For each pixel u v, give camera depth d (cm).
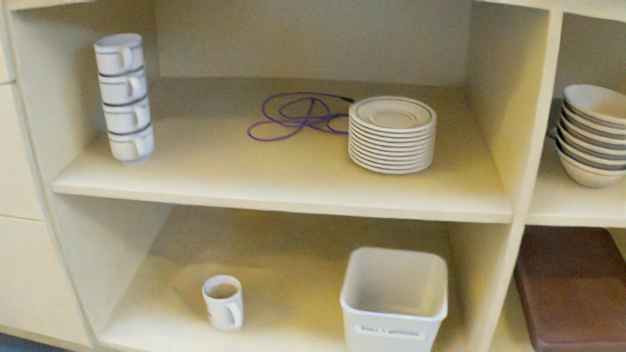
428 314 107.0
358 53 121.3
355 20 117.4
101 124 100.0
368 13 116.2
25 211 81.5
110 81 78.2
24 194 79.6
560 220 73.6
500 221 74.9
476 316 92.7
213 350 99.2
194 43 124.4
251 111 107.7
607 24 108.4
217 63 126.4
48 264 87.2
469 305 100.2
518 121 73.7
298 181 82.5
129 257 116.4
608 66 113.5
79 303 94.2
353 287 104.2
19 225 83.5
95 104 96.7
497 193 79.1
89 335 97.7
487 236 90.4
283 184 81.7
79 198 92.6
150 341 100.3
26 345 109.4
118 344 98.8
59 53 81.2
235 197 78.2
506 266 77.4
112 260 107.5
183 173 84.7
